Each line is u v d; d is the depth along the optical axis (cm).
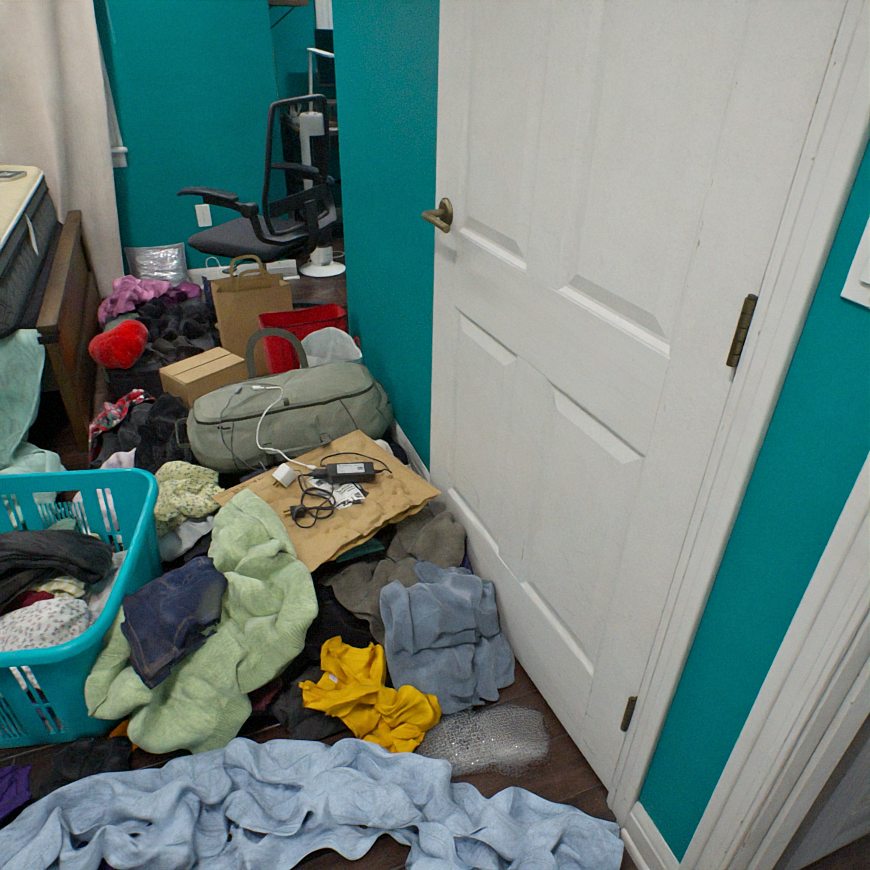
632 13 87.8
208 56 324.7
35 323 222.4
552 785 141.0
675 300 92.8
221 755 137.0
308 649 148.6
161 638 136.4
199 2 312.4
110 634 135.0
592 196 103.0
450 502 184.9
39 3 280.8
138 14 306.4
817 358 73.4
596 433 116.1
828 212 67.3
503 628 170.4
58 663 128.6
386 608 155.3
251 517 156.1
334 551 157.4
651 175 91.0
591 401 114.6
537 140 113.9
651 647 114.2
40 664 127.9
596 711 136.2
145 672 130.6
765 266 77.7
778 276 75.0
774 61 71.2
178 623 132.2
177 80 325.1
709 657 100.2
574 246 110.7
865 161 64.5
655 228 92.5
